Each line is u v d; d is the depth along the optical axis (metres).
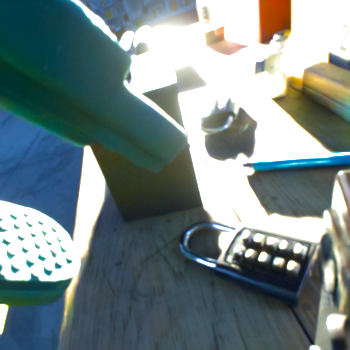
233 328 0.174
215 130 0.355
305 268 0.175
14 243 0.069
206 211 0.261
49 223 0.086
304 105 0.350
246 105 0.400
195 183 0.251
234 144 0.333
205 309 0.189
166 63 0.245
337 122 0.302
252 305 0.181
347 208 0.063
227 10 0.704
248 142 0.327
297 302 0.166
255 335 0.167
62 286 0.072
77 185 1.949
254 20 0.585
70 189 1.936
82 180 0.383
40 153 2.650
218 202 0.265
